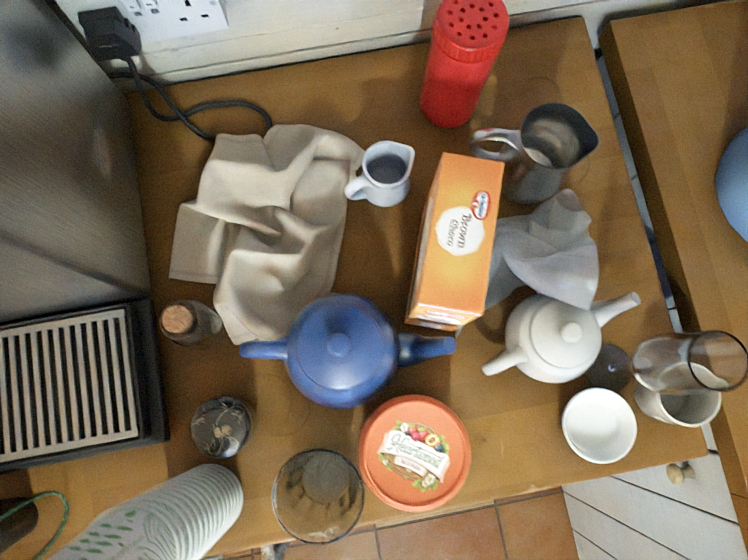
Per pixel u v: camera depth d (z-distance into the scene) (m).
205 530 0.504
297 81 0.747
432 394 0.674
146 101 0.674
